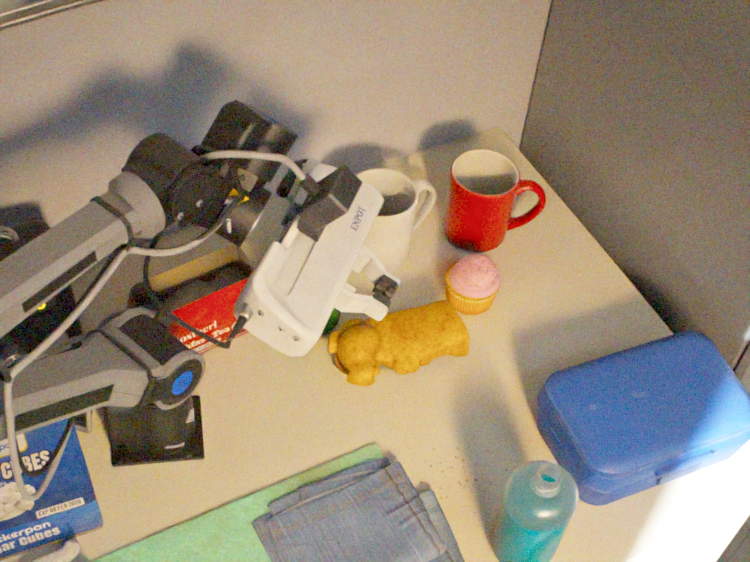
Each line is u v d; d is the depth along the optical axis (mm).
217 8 1039
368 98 1243
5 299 782
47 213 1150
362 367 1124
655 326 1234
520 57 1304
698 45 1053
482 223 1228
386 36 1175
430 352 1146
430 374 1181
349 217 974
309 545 1050
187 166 843
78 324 1123
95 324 1195
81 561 1048
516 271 1264
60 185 1128
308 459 1119
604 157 1280
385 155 1338
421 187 1208
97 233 819
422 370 1184
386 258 1225
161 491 1092
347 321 1158
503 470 1124
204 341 1165
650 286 1303
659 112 1153
